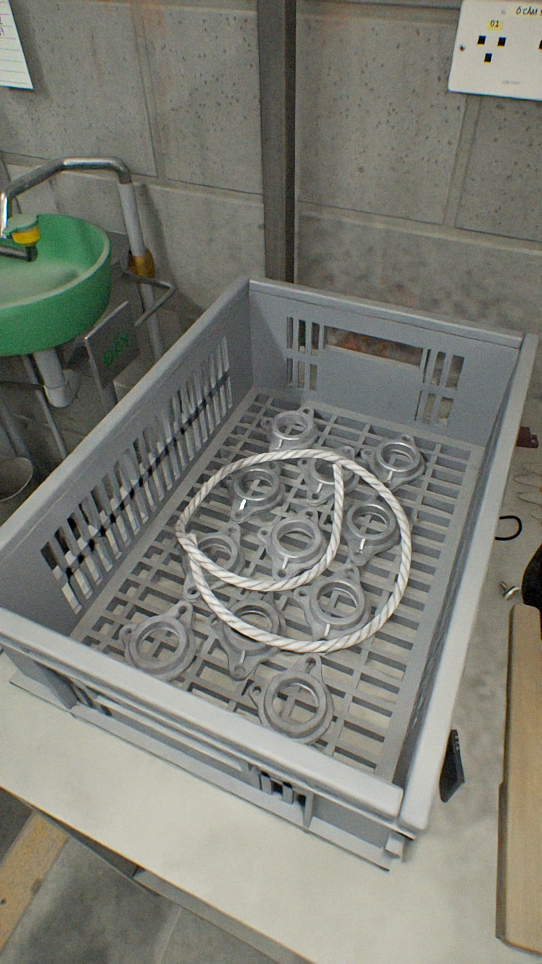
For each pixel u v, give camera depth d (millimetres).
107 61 716
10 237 724
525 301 709
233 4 620
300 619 510
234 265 848
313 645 472
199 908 890
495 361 572
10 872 1105
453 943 370
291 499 604
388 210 701
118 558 542
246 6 617
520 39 513
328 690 460
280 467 627
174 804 426
